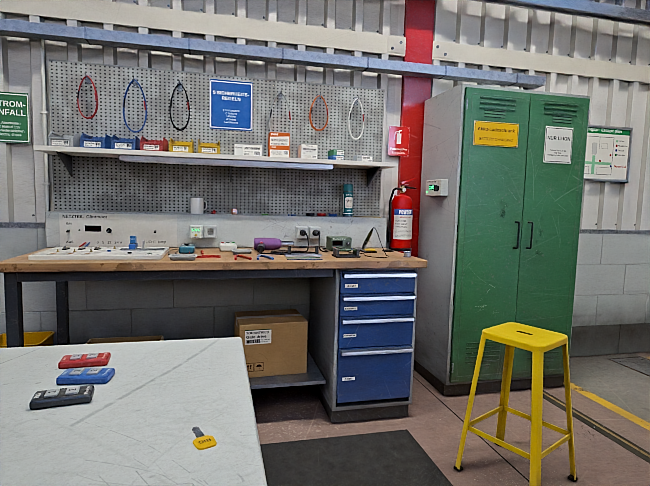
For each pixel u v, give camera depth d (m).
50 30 2.408
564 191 2.780
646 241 3.620
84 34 2.445
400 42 2.964
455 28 3.095
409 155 3.065
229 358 0.771
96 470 0.448
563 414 2.567
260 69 2.815
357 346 2.340
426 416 2.499
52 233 2.443
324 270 2.256
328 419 2.435
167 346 0.825
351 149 2.931
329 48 2.872
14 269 1.883
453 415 2.519
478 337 2.736
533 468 1.735
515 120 2.652
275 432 2.285
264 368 2.445
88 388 0.610
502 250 2.717
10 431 0.517
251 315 2.589
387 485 1.872
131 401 0.600
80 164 2.564
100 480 0.432
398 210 2.920
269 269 2.142
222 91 2.704
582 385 2.992
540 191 2.739
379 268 2.346
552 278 2.822
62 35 2.423
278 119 2.802
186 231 2.607
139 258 2.080
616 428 2.420
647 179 3.568
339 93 2.876
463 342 2.715
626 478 1.973
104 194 2.609
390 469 1.984
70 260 2.000
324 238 2.807
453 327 2.695
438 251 2.836
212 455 0.479
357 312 2.322
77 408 0.577
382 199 3.057
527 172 2.705
